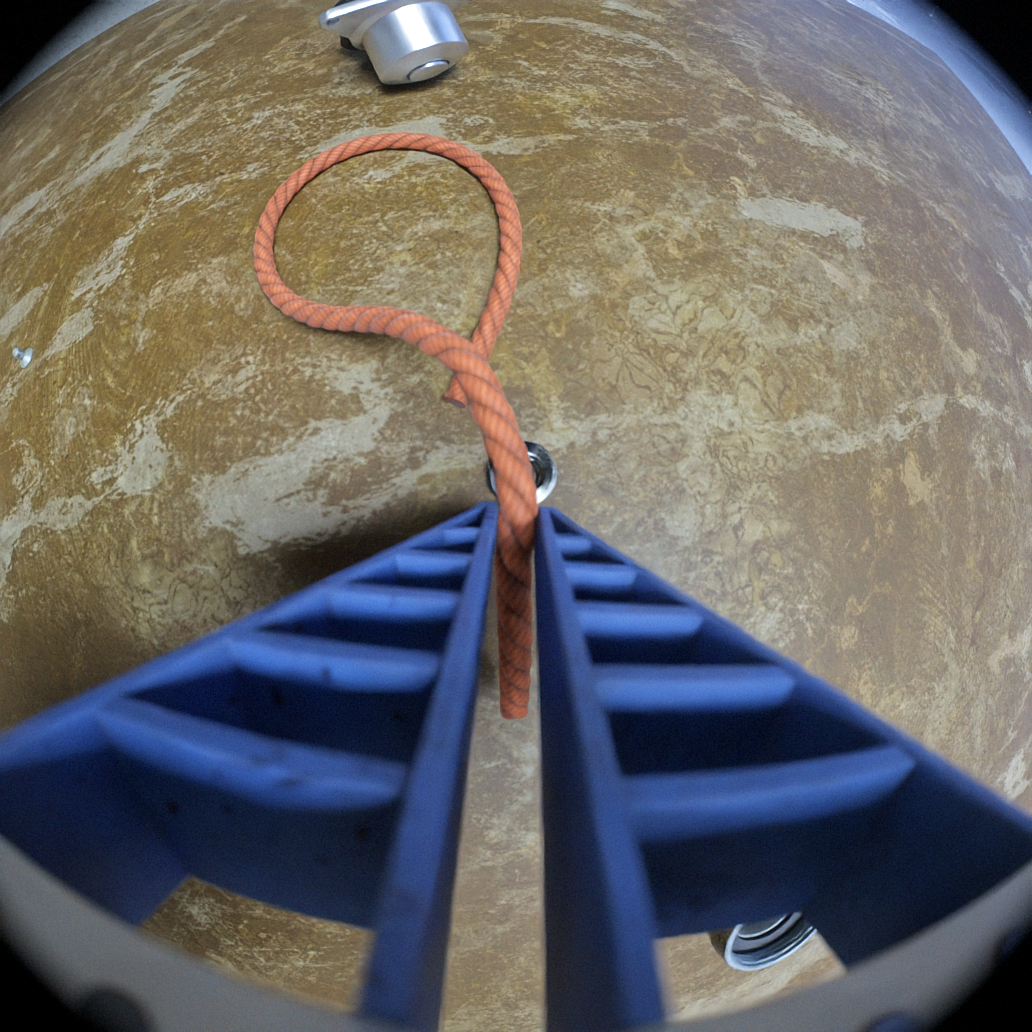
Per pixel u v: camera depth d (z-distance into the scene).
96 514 0.163
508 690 0.133
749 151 0.204
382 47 0.154
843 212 0.205
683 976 0.157
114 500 0.165
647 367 0.184
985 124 0.273
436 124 0.192
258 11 0.203
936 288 0.206
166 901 0.145
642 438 0.181
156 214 0.179
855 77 0.235
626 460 0.179
